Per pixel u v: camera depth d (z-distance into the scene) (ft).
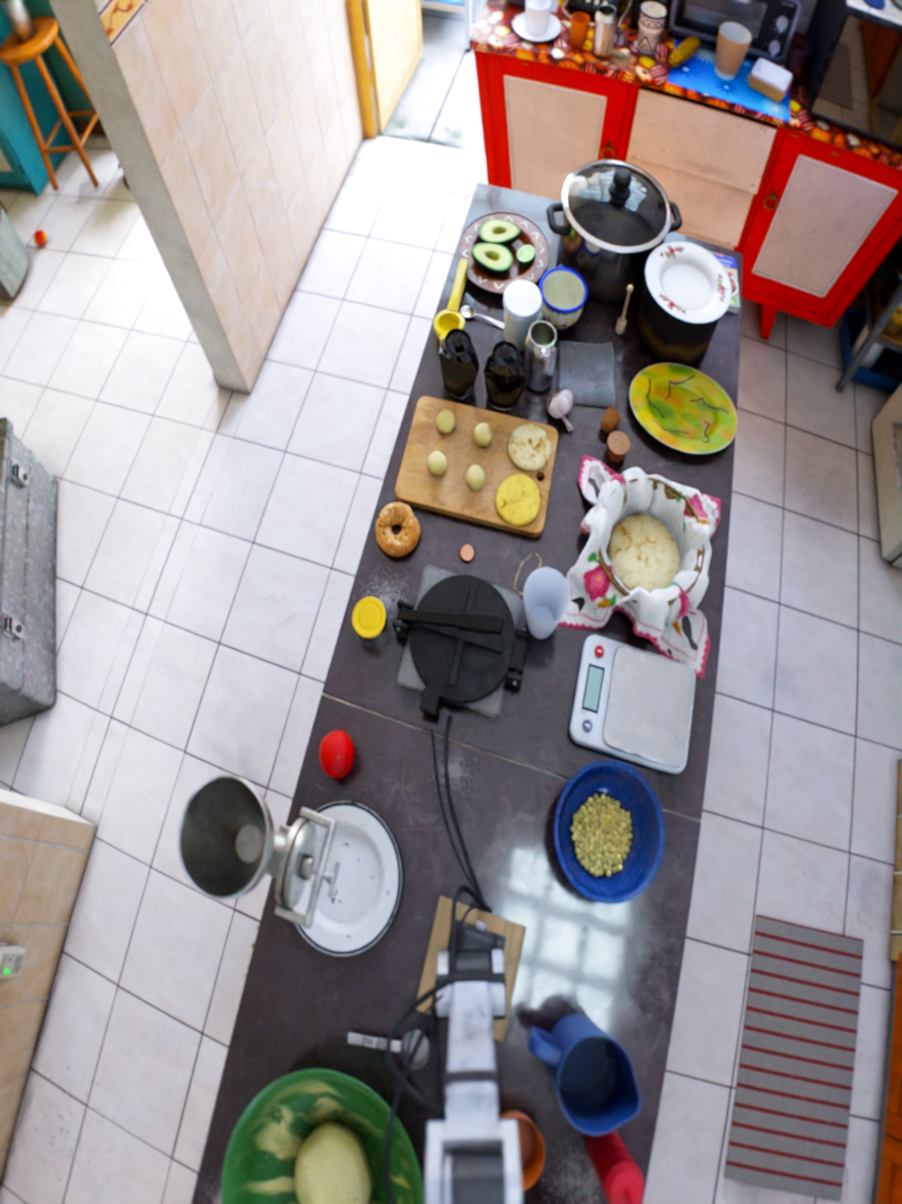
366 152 9.122
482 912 3.088
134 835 5.945
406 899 3.161
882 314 6.494
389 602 3.689
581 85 5.784
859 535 6.911
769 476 7.166
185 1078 5.212
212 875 2.485
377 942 3.092
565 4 5.880
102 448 7.461
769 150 5.584
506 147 6.610
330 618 6.677
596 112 5.982
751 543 6.887
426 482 3.874
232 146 5.985
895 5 4.456
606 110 5.915
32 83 8.443
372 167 8.996
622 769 3.137
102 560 6.949
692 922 5.635
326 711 3.485
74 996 5.418
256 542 6.982
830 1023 5.253
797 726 6.209
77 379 7.848
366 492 7.159
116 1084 5.168
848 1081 5.072
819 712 6.249
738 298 4.378
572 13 5.841
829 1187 4.781
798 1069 5.138
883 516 6.755
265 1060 2.899
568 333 4.313
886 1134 4.682
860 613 6.593
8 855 4.673
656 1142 5.014
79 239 8.785
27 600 6.162
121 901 5.731
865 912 5.581
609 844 3.173
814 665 6.415
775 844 5.837
